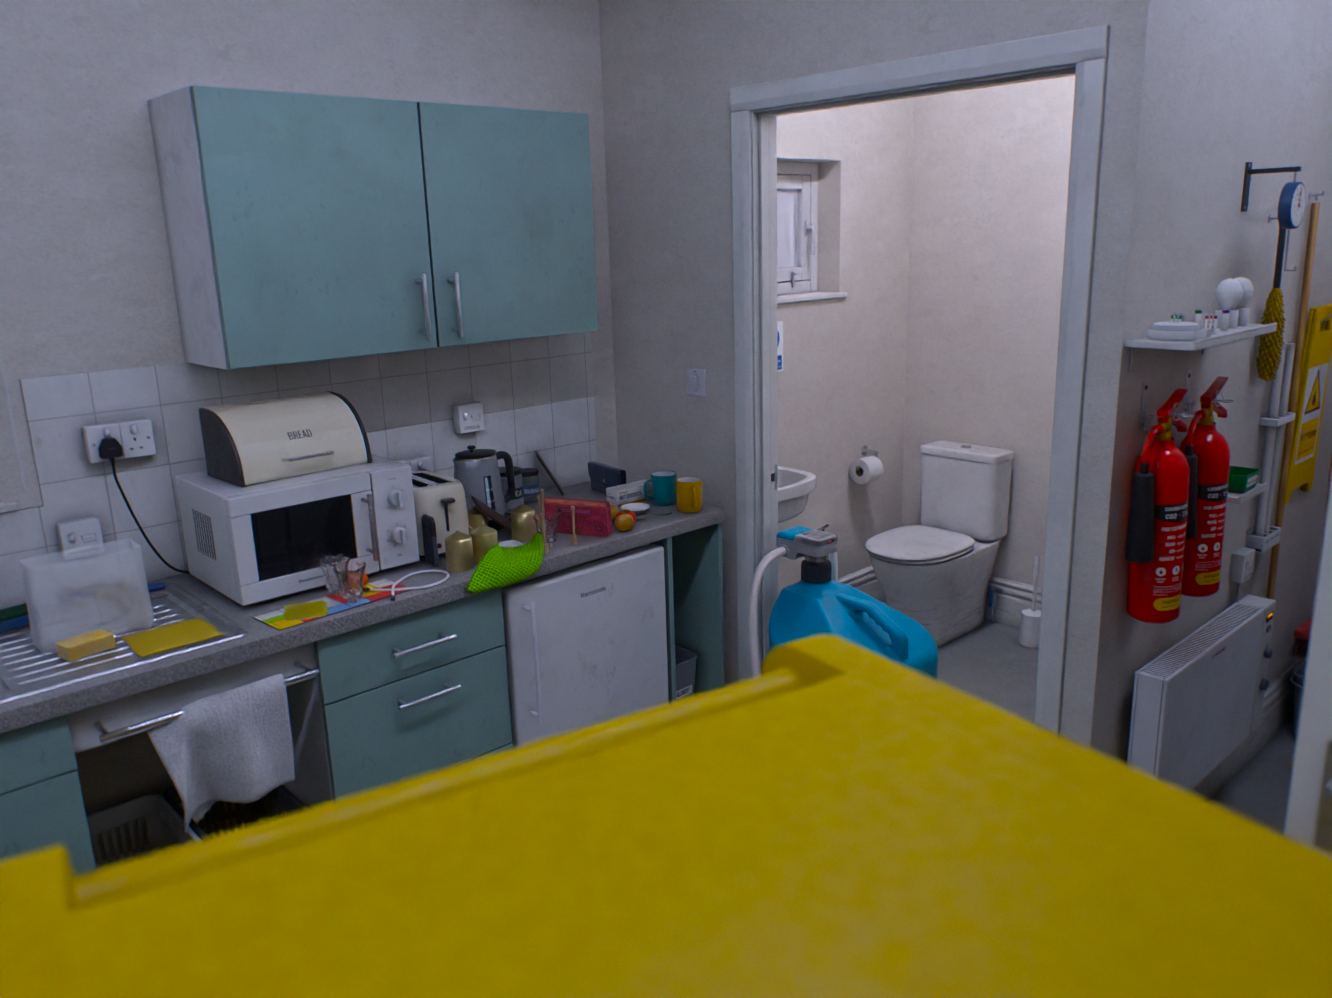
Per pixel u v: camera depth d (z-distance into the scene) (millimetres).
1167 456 2335
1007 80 2370
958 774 813
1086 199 2251
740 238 3005
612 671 2945
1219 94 2410
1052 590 2488
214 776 2139
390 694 2472
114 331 2479
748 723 915
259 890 698
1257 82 2555
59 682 2007
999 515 4393
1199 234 2462
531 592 2699
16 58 2259
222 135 2291
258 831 827
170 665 2087
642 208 3306
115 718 2069
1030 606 4497
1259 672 3011
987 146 4261
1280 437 2992
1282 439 3141
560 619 2782
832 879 684
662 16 3085
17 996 604
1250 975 581
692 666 3284
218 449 2468
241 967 621
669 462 3443
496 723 2705
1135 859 693
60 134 2338
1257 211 2695
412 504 2632
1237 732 2959
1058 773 808
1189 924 626
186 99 2268
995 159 4246
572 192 2960
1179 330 2219
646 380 3450
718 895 672
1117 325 2270
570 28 3220
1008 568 4562
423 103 2604
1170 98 2238
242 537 2347
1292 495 3301
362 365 2919
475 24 2996
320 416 2587
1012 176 4206
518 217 2850
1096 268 2280
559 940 634
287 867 723
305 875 713
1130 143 2177
